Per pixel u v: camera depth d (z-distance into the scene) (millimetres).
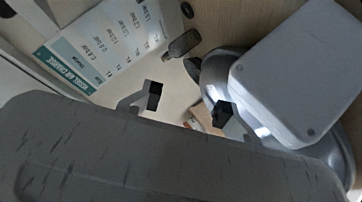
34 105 84
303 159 107
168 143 90
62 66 338
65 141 76
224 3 270
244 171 90
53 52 307
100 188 69
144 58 465
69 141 77
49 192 62
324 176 100
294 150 204
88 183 69
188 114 976
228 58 257
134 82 511
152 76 541
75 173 69
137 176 74
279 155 104
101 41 352
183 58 569
